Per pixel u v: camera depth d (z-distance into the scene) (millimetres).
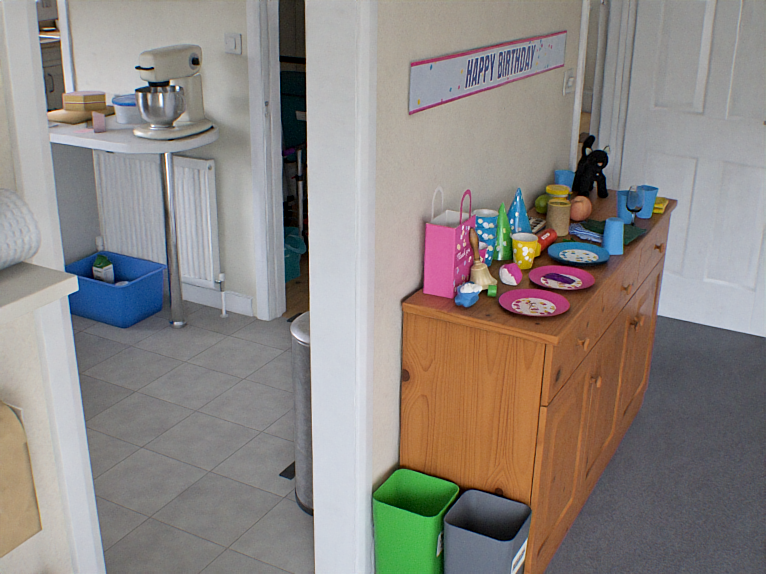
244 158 4071
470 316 2295
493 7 2578
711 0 3830
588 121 8652
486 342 2307
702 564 2710
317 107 2056
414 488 2534
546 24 2995
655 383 3784
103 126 3866
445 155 2485
